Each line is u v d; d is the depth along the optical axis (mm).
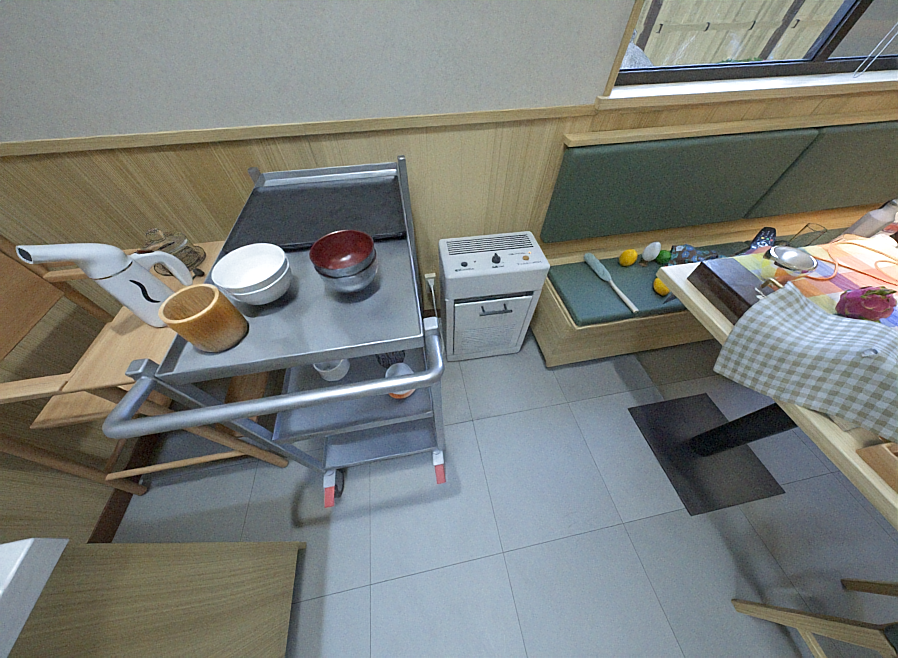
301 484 1079
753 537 972
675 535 976
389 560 939
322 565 932
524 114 872
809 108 1032
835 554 942
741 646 816
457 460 1129
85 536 908
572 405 1269
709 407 1246
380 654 810
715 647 815
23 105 673
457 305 1066
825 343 525
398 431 1039
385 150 887
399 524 1000
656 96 880
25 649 305
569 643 821
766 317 593
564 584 900
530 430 1201
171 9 603
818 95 993
